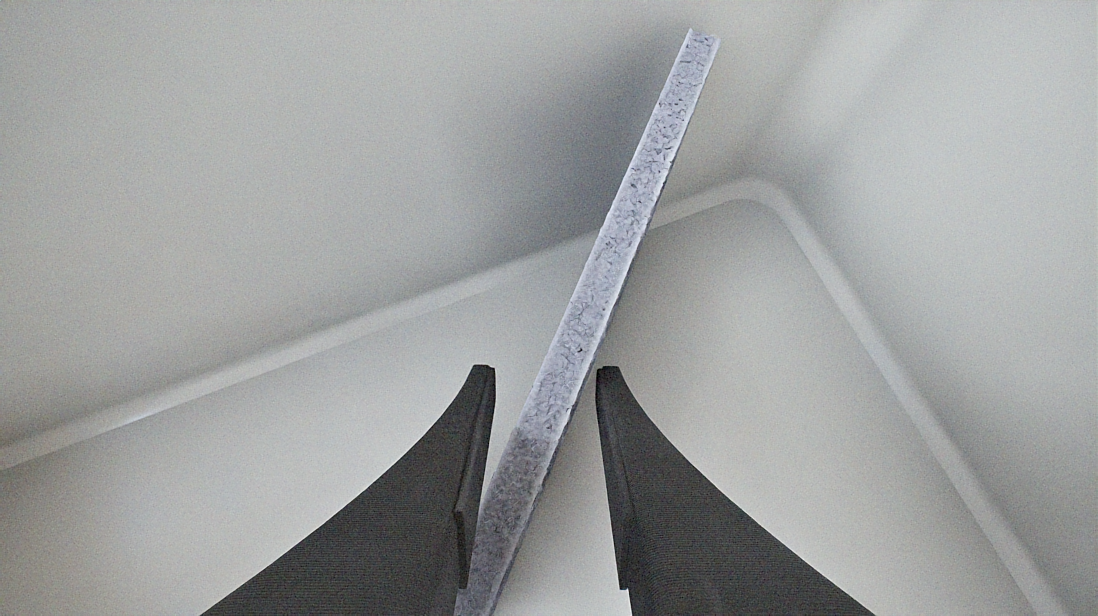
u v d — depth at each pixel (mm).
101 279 137
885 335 208
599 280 110
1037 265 145
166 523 186
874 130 179
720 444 198
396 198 155
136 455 194
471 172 158
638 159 121
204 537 185
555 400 101
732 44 154
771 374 208
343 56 109
